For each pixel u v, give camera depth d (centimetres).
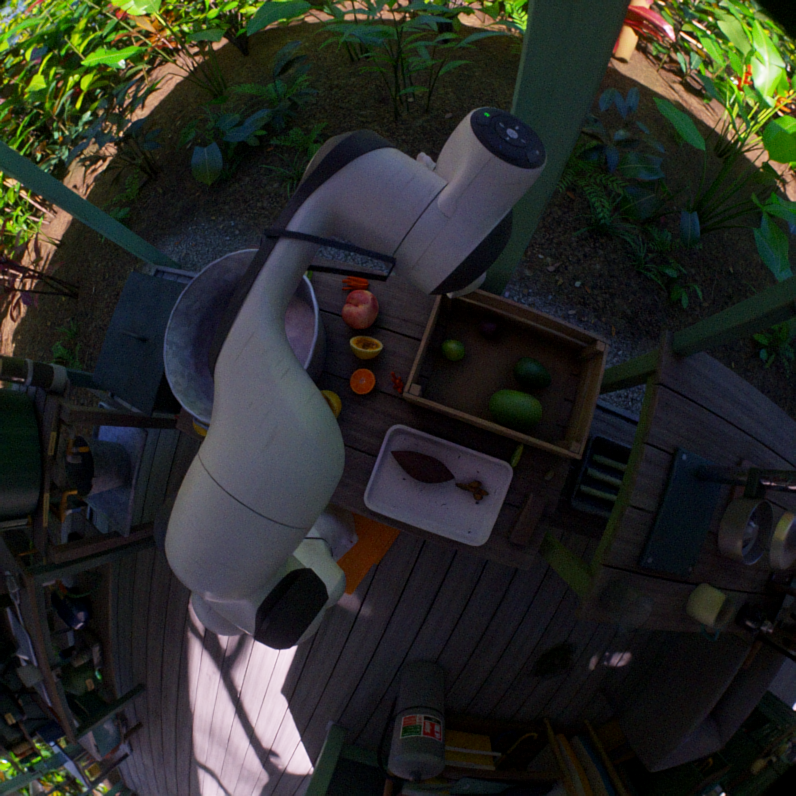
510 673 124.4
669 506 47.0
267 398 21.5
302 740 132.3
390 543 137.6
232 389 21.6
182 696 144.0
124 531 124.0
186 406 68.3
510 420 70.5
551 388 75.6
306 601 28.3
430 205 23.1
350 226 25.6
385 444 78.8
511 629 127.5
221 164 173.1
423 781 72.7
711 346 41.3
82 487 108.7
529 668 123.4
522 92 25.2
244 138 166.5
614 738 92.3
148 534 141.5
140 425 122.7
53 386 84.7
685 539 45.6
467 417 66.5
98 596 125.1
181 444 156.2
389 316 83.7
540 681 121.4
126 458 123.9
